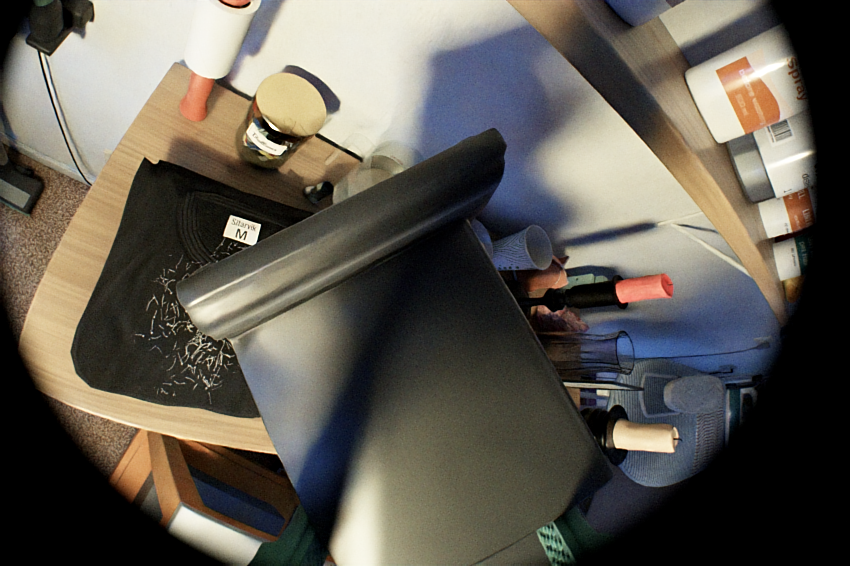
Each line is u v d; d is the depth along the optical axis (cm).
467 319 11.4
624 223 63.9
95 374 28.1
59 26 37.1
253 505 72.8
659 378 87.7
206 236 36.8
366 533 9.4
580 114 43.7
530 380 10.8
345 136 56.8
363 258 10.8
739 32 29.7
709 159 22.9
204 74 35.6
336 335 11.3
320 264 10.2
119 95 57.9
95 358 28.5
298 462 10.0
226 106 48.6
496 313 11.5
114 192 37.5
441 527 9.4
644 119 18.6
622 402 73.4
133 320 30.8
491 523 9.4
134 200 34.5
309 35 41.0
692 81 26.3
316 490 9.8
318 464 10.0
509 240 64.6
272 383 10.8
